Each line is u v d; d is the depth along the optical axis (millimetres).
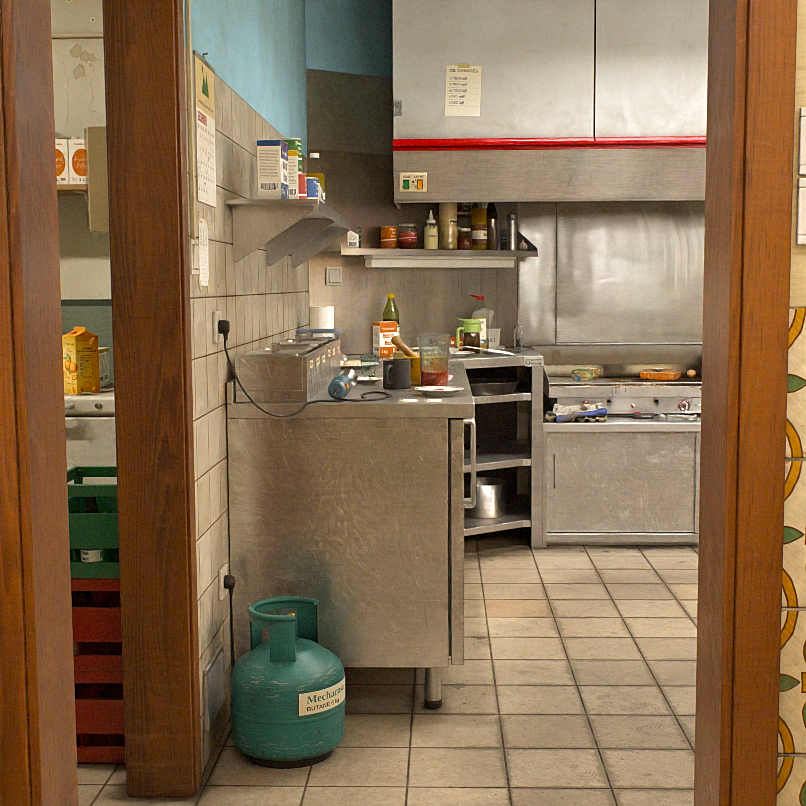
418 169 5149
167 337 2759
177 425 2780
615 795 2867
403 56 5064
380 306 5677
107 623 3023
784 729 1589
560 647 4035
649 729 3289
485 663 3870
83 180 4366
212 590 3143
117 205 2732
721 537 1579
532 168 5134
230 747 3180
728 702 1583
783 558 1565
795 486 1555
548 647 4035
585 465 5567
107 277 4615
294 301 4907
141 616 2829
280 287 4483
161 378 2770
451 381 4049
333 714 3053
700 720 1712
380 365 4870
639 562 5253
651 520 5583
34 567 1600
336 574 3376
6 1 1521
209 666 3043
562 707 3464
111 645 3084
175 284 2746
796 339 1536
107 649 3047
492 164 5127
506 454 5664
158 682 2844
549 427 5506
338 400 3362
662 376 5883
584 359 6164
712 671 1634
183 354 2777
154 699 2848
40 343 1626
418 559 3364
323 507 3357
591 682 3679
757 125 1499
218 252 3242
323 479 3349
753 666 1569
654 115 5055
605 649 4009
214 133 3166
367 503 3352
